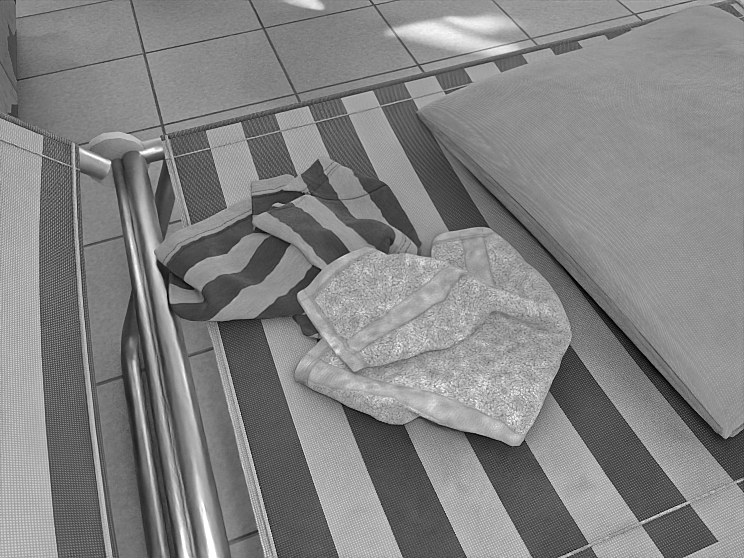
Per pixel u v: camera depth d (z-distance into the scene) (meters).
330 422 0.426
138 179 0.567
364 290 0.466
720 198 0.428
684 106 0.485
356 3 1.367
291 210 0.522
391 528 0.378
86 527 0.341
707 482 0.388
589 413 0.424
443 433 0.418
